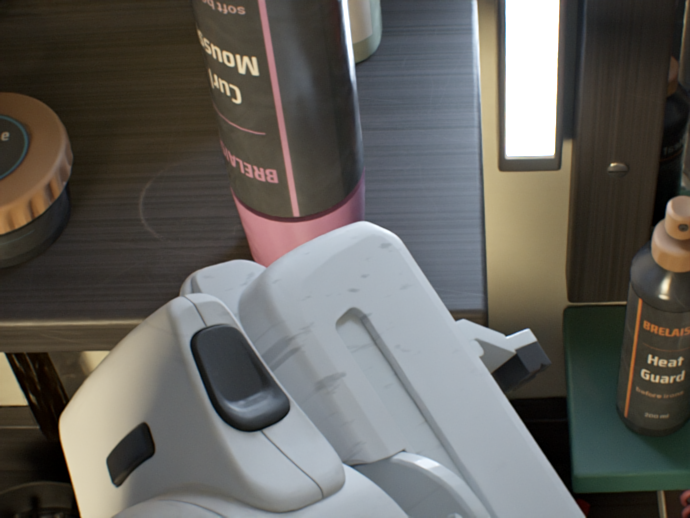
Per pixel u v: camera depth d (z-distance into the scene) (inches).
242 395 14.75
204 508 13.67
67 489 38.15
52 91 25.63
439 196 23.43
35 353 36.05
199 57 25.87
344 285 17.64
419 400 17.31
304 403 16.56
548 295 36.12
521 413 39.29
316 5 18.23
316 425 16.50
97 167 24.39
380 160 24.01
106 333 22.62
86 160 24.51
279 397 14.91
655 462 33.32
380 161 23.99
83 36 26.47
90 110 25.25
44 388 37.29
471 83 24.96
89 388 15.78
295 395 16.62
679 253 29.08
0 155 22.51
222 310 15.31
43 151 22.51
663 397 32.36
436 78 25.09
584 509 39.59
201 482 14.20
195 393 14.42
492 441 17.63
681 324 30.23
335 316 17.22
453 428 17.34
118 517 13.91
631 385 32.60
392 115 24.62
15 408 40.58
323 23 18.53
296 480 14.10
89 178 24.25
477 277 22.37
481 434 17.58
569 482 40.53
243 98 19.27
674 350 30.95
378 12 25.16
